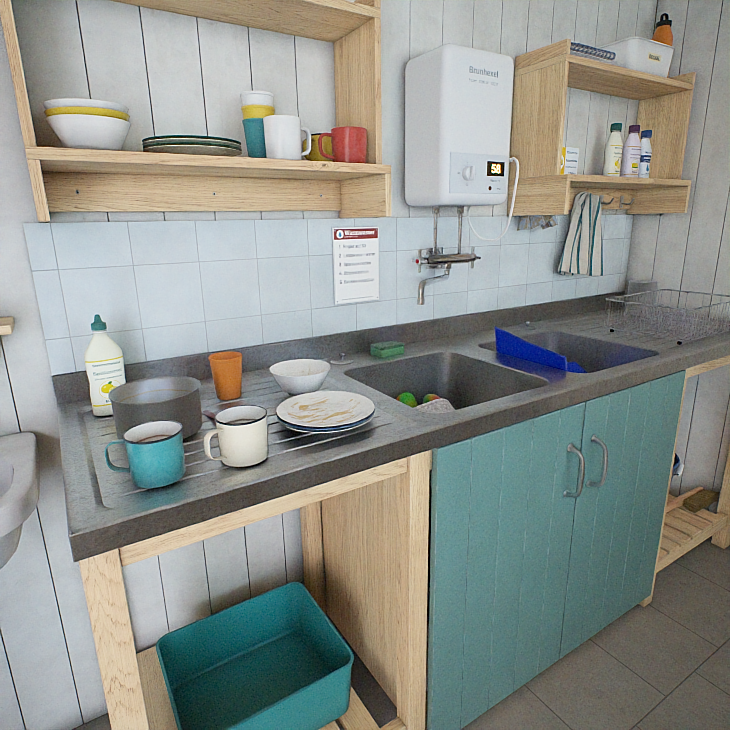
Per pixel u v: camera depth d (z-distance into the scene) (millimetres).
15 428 1116
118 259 1146
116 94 1083
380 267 1528
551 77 1539
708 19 1823
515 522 1183
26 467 953
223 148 1015
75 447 919
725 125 1829
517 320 1900
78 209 1074
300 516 1555
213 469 835
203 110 1180
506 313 1859
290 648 1365
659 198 2013
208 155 1027
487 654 1239
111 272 1144
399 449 935
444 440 993
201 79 1164
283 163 1066
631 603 1614
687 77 1864
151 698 1232
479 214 1704
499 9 1567
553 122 1557
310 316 1437
